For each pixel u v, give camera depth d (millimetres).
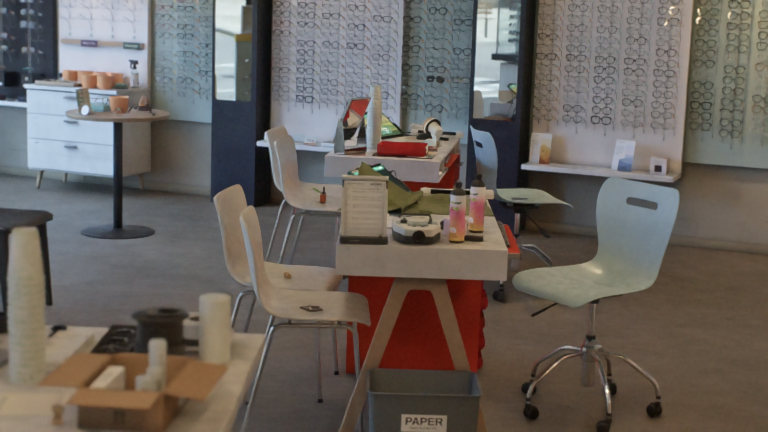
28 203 9346
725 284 7538
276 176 7397
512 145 8700
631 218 5242
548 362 5867
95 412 2606
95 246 7981
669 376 5718
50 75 10193
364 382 4678
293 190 7154
